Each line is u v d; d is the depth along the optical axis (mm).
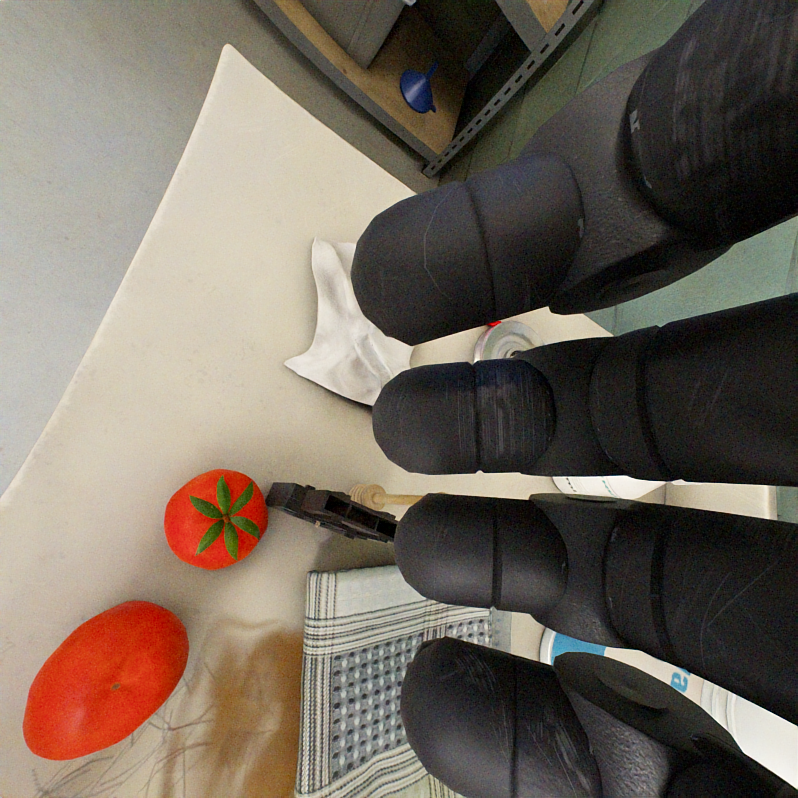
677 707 85
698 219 51
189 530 245
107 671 213
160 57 1221
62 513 252
